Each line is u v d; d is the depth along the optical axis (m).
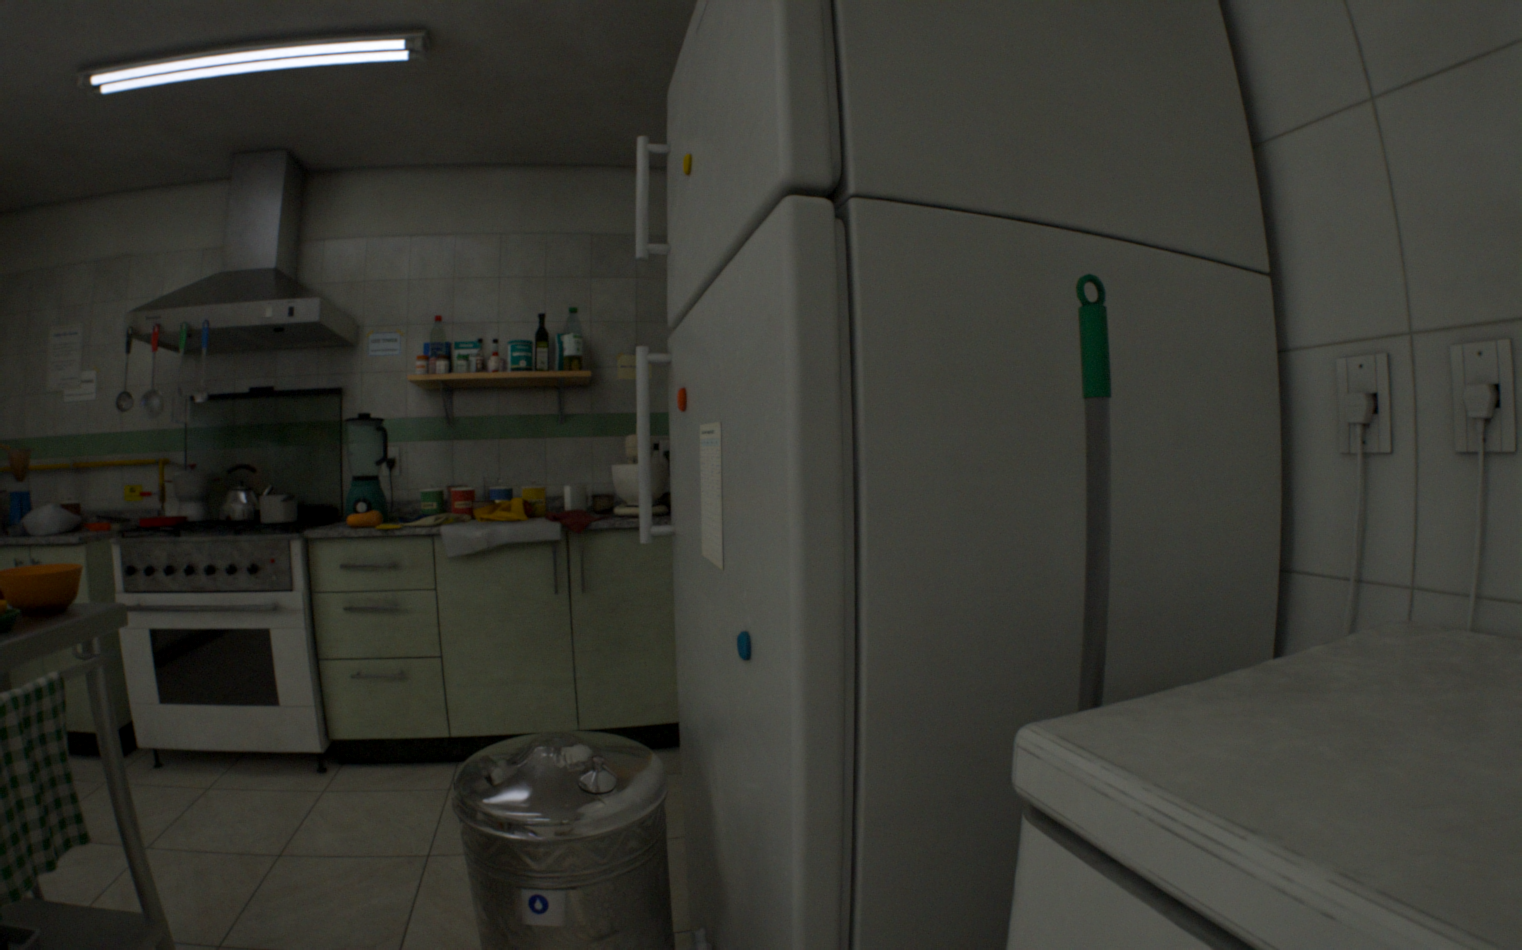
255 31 1.573
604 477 3.000
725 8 0.772
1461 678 0.378
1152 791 0.319
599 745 1.046
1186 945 0.277
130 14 1.306
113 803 0.838
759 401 0.684
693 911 1.241
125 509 2.430
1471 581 0.538
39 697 0.608
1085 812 0.359
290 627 2.097
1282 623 0.802
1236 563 0.750
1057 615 0.675
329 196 2.643
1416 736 0.309
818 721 0.610
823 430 0.603
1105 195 0.682
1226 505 0.742
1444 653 0.439
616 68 2.136
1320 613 0.742
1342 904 0.198
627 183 2.988
